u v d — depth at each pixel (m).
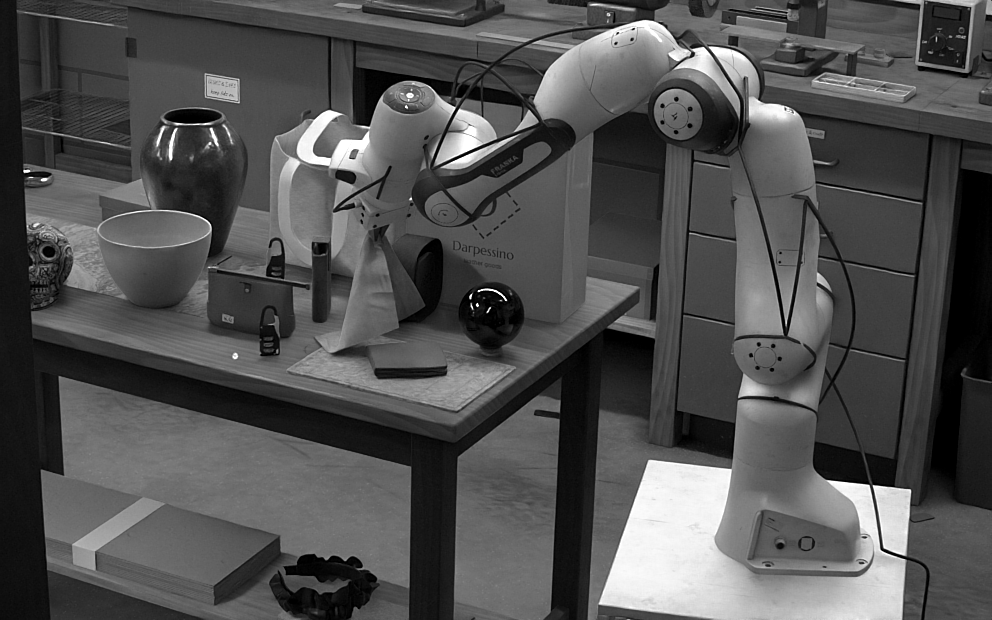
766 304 2.661
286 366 3.039
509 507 4.322
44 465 4.038
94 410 4.706
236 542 3.625
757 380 2.678
